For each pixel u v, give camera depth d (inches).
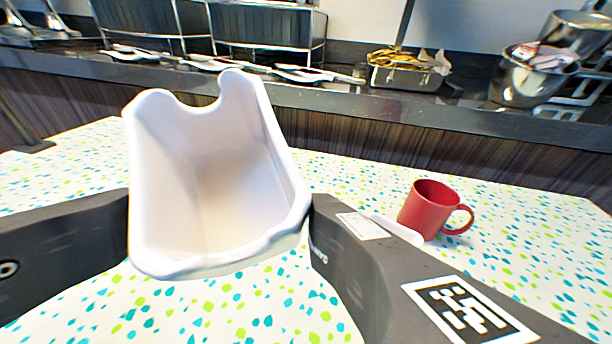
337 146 31.60
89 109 38.34
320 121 29.94
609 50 26.40
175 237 3.74
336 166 23.91
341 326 11.14
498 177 28.91
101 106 37.30
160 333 10.36
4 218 2.38
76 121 40.88
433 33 37.37
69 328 10.27
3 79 38.77
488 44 36.60
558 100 26.01
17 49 30.58
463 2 34.34
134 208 3.08
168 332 10.42
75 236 2.67
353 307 2.44
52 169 19.98
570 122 20.64
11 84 39.04
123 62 28.37
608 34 22.39
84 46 37.12
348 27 39.56
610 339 11.54
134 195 3.17
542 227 18.24
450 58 38.25
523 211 19.80
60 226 2.53
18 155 21.40
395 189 21.18
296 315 11.42
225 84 4.46
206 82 26.60
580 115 22.60
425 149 28.92
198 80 26.68
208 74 26.09
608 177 25.90
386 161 31.24
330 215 2.93
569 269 14.99
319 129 30.67
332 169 23.35
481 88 31.14
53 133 44.49
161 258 2.88
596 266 15.35
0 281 2.14
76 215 2.64
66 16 49.54
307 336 10.68
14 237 2.20
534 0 32.52
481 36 36.21
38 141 22.41
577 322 12.13
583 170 26.06
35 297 2.40
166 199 3.85
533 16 33.52
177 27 29.58
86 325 10.42
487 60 37.27
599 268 15.23
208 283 12.46
